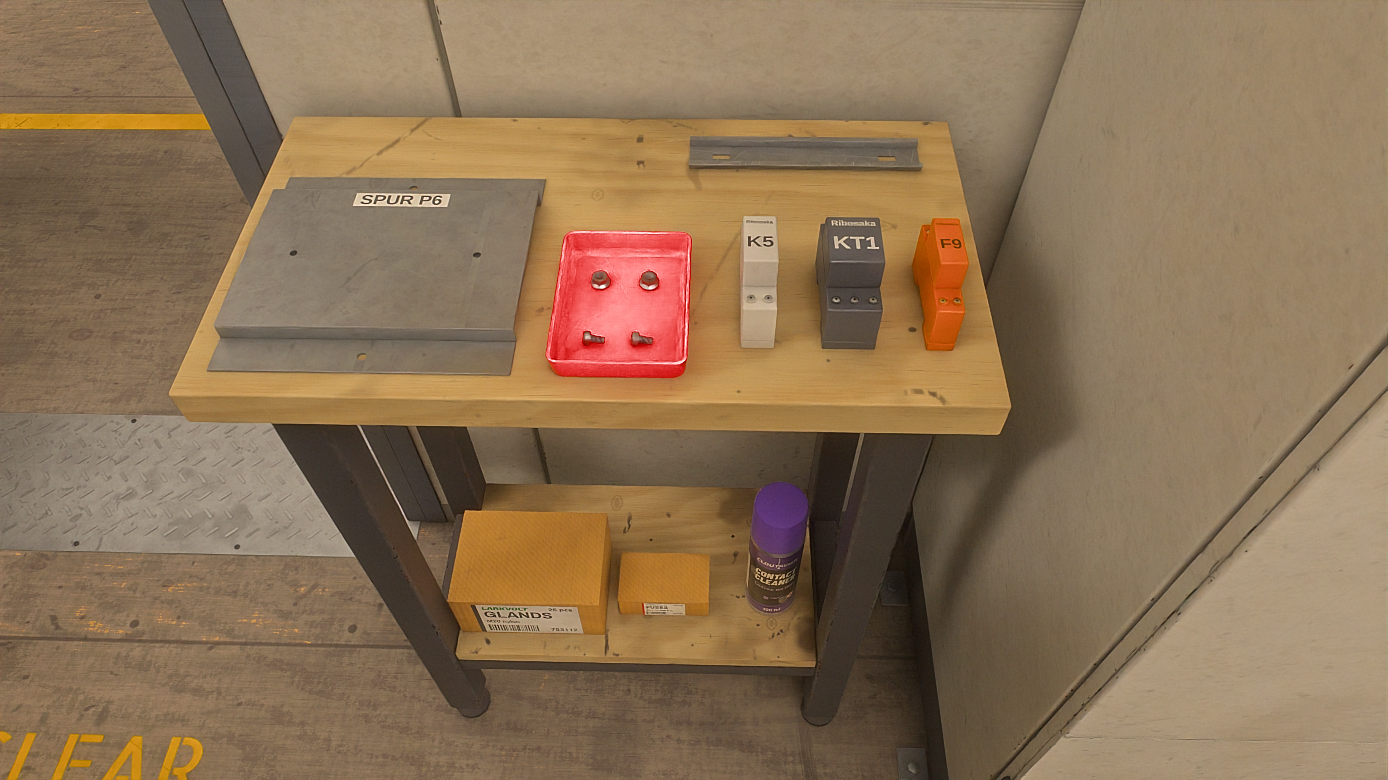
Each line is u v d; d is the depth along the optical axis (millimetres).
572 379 607
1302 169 429
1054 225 744
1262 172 460
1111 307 635
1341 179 402
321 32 740
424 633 980
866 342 614
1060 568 720
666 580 1048
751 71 758
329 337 626
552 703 1202
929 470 1160
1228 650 577
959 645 1008
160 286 1655
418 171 733
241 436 1456
